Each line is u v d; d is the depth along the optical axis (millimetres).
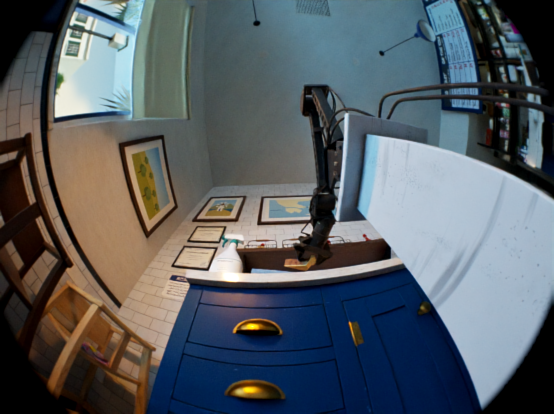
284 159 2471
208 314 311
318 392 149
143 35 602
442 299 61
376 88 1973
